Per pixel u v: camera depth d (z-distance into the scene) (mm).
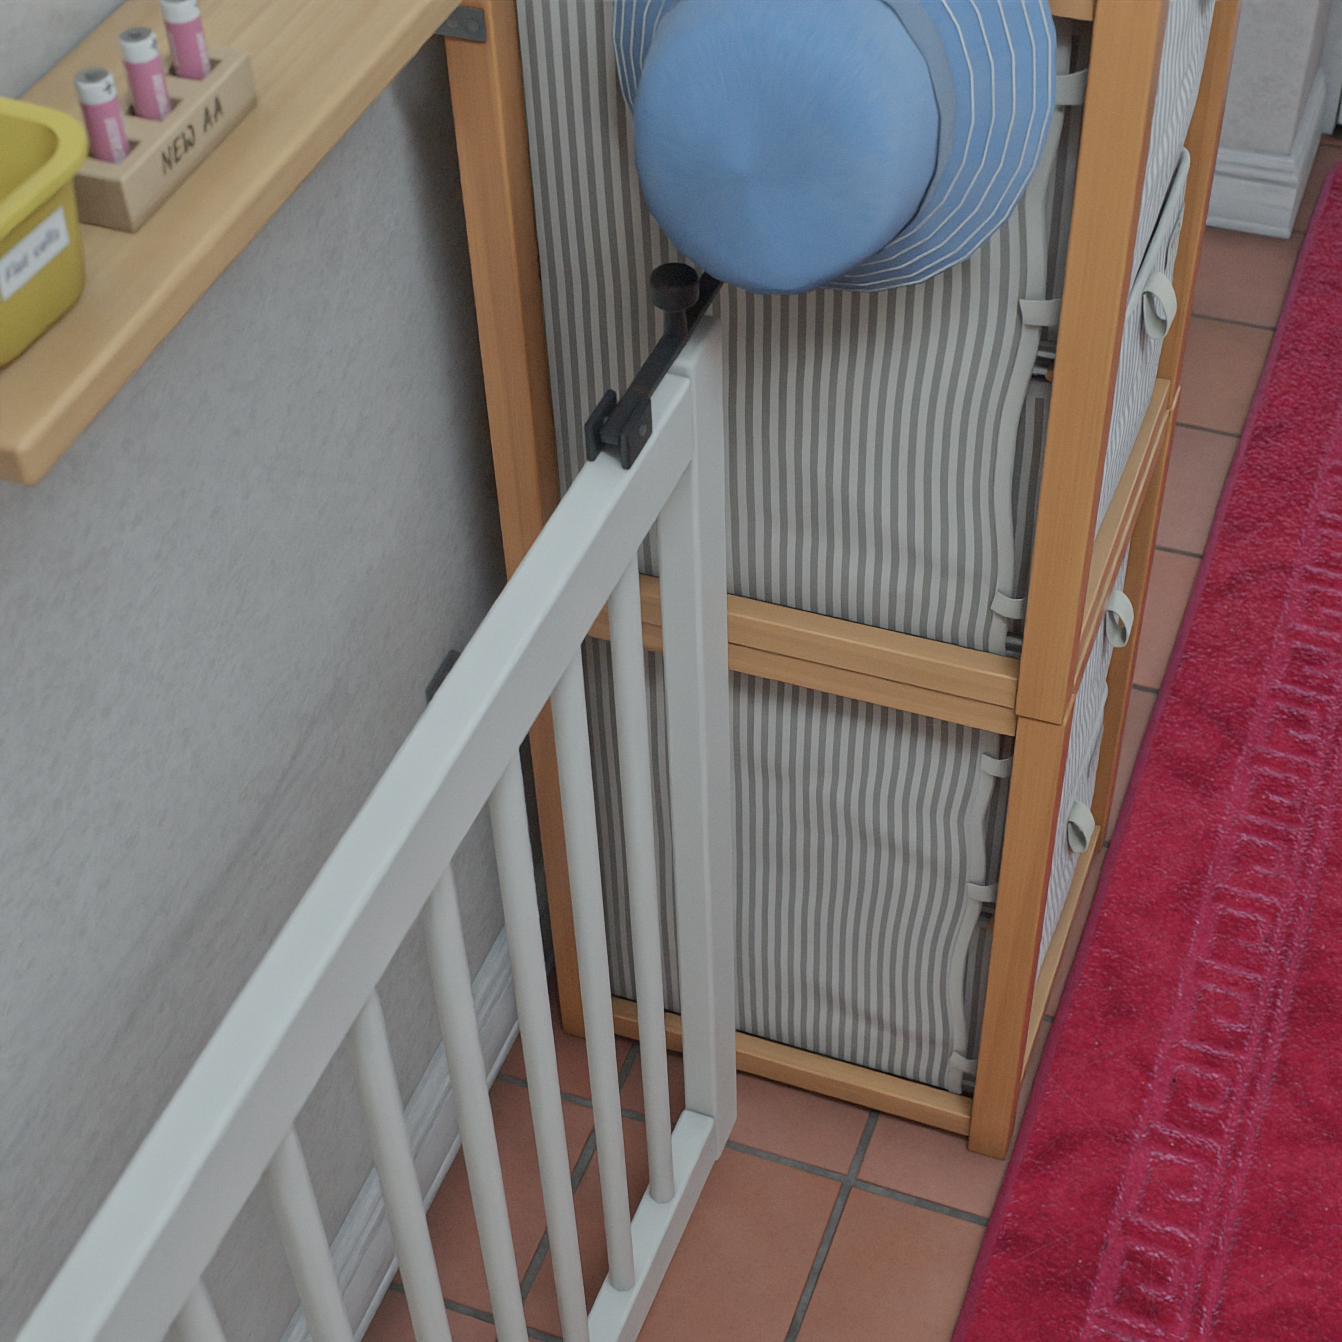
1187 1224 1654
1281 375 2370
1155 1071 1749
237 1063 837
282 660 1270
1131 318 1298
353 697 1378
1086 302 1133
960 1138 1721
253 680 1241
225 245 840
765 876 1607
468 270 1393
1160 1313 1603
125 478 1061
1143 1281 1621
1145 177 1156
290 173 875
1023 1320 1600
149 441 1074
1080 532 1239
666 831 1612
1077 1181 1680
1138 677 2069
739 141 987
